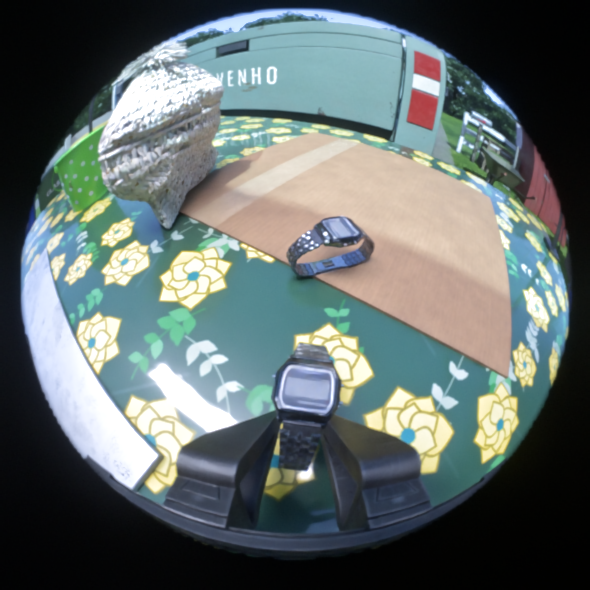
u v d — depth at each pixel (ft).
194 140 0.729
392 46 1.419
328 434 0.310
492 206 1.148
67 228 0.895
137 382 0.452
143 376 0.465
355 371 0.507
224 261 0.719
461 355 0.522
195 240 0.785
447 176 1.349
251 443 0.229
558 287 0.717
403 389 0.474
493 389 0.444
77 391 0.368
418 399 0.456
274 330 0.572
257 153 1.338
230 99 2.955
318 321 0.592
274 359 0.522
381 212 0.919
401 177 1.201
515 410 0.378
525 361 0.479
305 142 1.522
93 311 0.567
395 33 1.157
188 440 0.385
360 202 0.961
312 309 0.615
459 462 0.331
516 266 0.783
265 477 0.272
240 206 0.908
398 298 0.631
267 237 0.781
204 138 0.793
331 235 0.577
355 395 0.470
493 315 0.592
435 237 0.834
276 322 0.586
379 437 0.233
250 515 0.199
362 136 1.820
